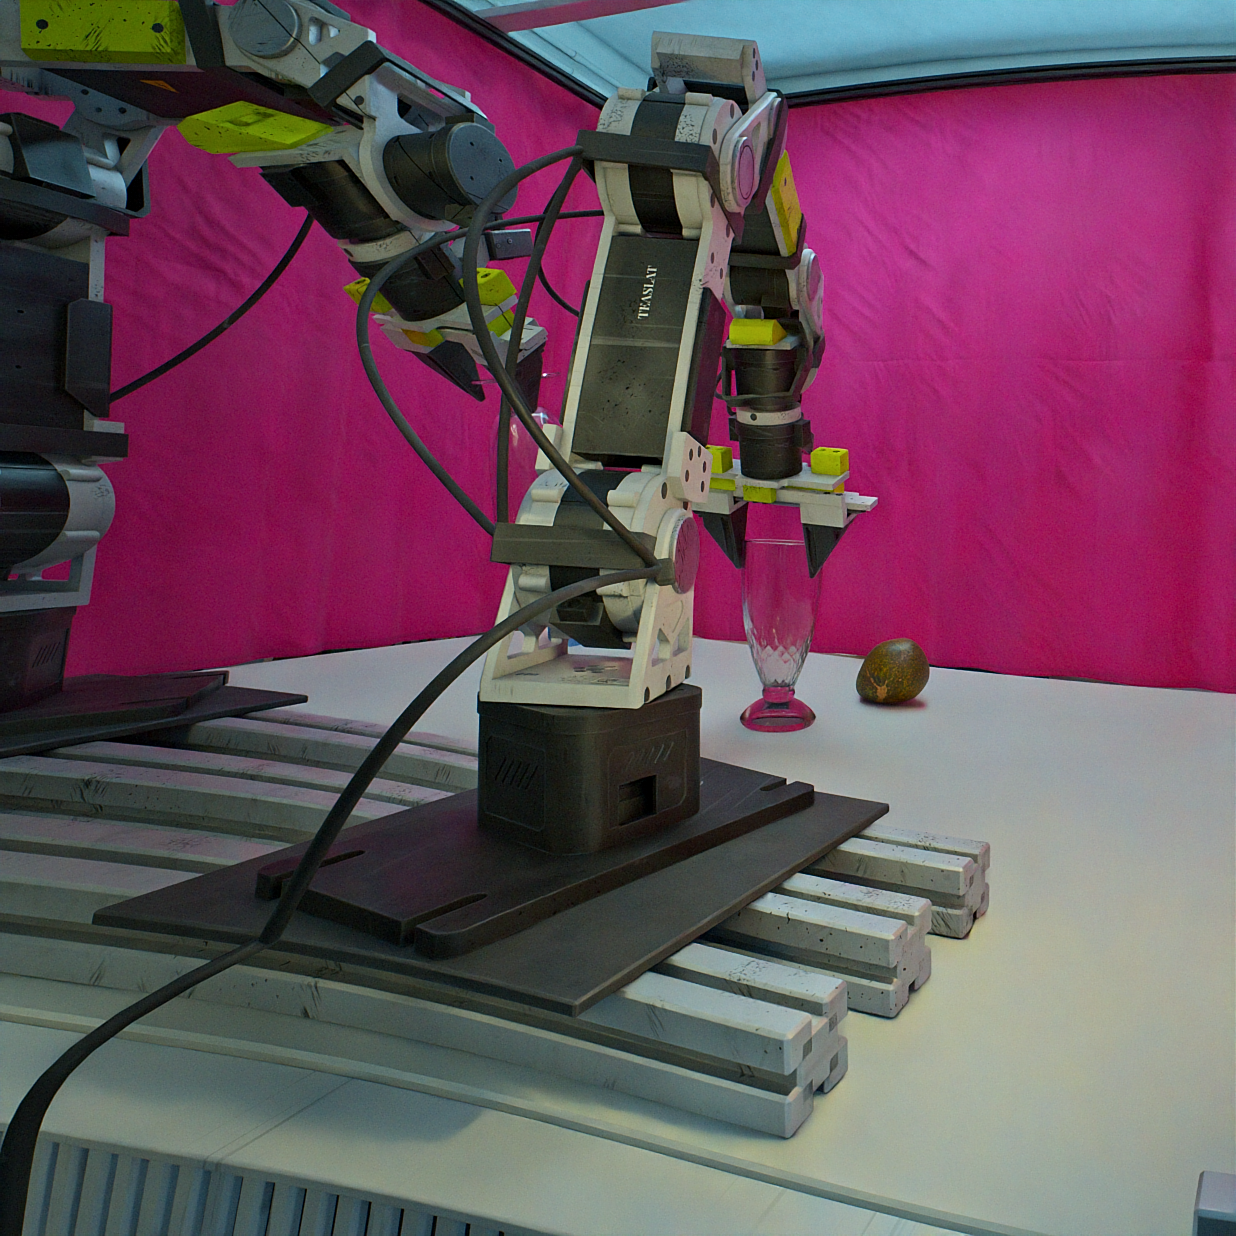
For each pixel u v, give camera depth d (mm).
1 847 334
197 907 270
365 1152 224
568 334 1214
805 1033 248
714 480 709
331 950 250
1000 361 1169
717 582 1219
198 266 755
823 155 1237
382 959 246
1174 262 1123
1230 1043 312
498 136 1049
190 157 749
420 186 454
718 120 405
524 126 1090
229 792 383
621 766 338
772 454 687
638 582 352
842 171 1227
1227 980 364
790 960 323
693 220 415
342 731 494
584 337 389
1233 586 1081
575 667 365
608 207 399
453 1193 212
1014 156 1182
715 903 311
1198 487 1112
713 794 412
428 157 449
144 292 721
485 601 1084
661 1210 210
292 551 836
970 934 394
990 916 416
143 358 721
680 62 436
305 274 838
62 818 399
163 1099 243
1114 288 1147
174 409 743
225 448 772
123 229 494
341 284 864
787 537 1202
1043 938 396
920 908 342
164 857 319
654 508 367
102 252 495
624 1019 249
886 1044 295
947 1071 282
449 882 280
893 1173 228
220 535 771
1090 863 498
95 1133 232
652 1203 212
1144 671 1097
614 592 345
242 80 454
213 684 535
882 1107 258
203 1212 226
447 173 450
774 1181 224
